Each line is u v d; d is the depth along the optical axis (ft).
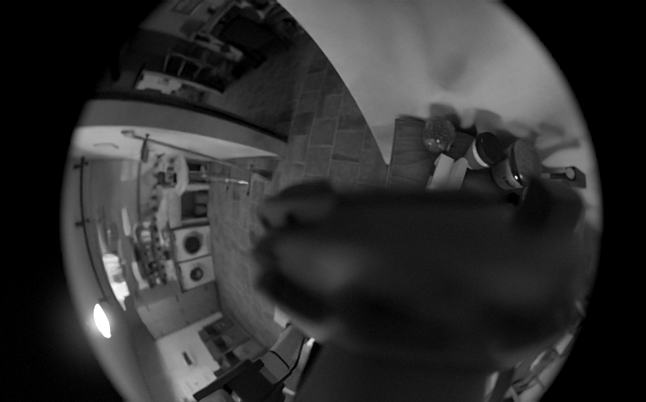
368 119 1.308
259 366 0.520
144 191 4.386
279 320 1.929
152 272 5.001
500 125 0.505
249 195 5.702
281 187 4.861
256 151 3.892
